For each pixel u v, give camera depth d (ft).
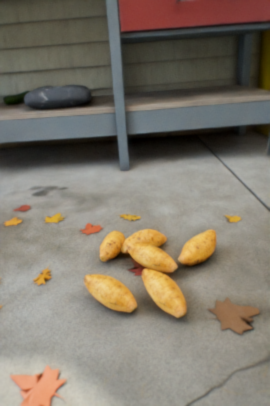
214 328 1.769
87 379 1.541
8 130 4.246
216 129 6.112
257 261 2.293
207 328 1.772
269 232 2.642
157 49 5.565
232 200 3.268
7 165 5.059
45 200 3.629
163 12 3.679
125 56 5.596
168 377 1.519
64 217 3.160
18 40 5.486
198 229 2.773
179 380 1.500
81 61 5.618
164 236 2.520
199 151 5.017
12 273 2.382
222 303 1.927
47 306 2.028
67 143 6.190
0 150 6.028
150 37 4.058
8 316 1.973
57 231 2.920
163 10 3.671
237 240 2.570
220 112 4.178
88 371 1.581
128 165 4.374
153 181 3.943
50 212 3.320
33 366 1.630
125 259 2.433
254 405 1.368
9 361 1.668
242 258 2.344
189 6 3.657
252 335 1.706
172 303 1.813
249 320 1.790
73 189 3.887
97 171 4.471
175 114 4.182
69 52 5.578
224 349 1.639
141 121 4.212
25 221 3.161
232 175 3.930
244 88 5.023
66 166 4.796
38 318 1.938
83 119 4.196
